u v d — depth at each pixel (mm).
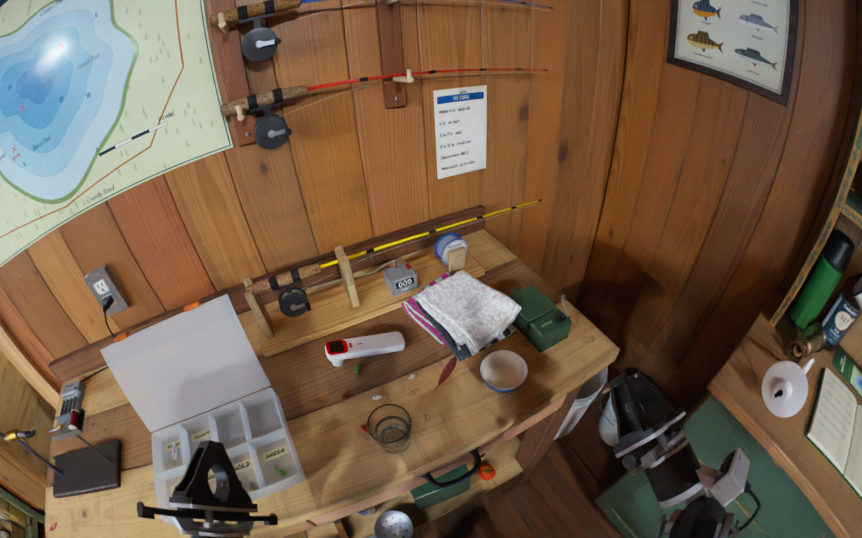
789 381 363
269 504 411
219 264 670
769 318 563
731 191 716
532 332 624
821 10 234
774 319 536
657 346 1146
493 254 868
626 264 1193
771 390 401
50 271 433
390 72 603
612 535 915
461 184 864
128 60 355
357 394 578
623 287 1241
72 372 539
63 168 370
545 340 602
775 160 555
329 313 710
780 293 619
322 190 702
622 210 1131
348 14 514
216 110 501
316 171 672
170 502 213
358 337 632
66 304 487
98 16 268
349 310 715
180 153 506
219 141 536
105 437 447
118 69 352
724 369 491
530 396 554
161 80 414
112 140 413
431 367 615
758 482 383
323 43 529
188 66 428
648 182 984
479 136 801
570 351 620
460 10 596
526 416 547
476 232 949
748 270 727
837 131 352
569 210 1131
